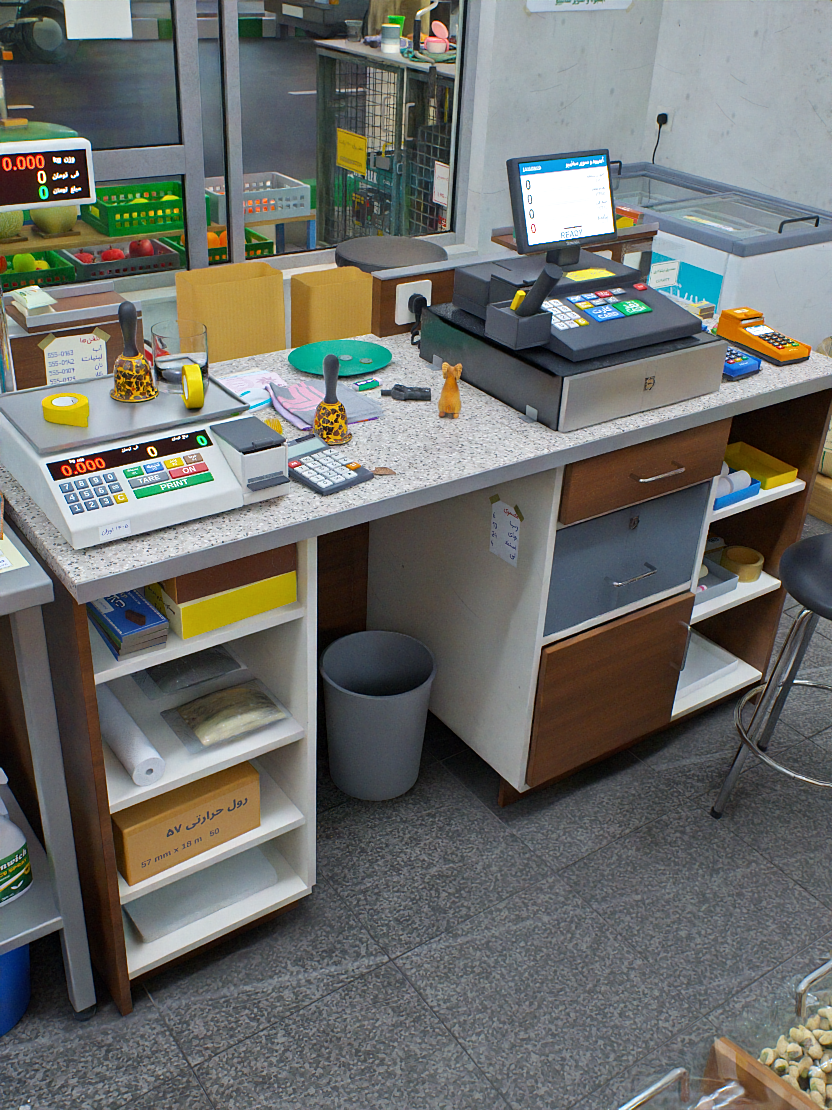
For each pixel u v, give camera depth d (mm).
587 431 2017
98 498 1584
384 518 2545
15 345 1942
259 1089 1870
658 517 2251
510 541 2172
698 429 2162
